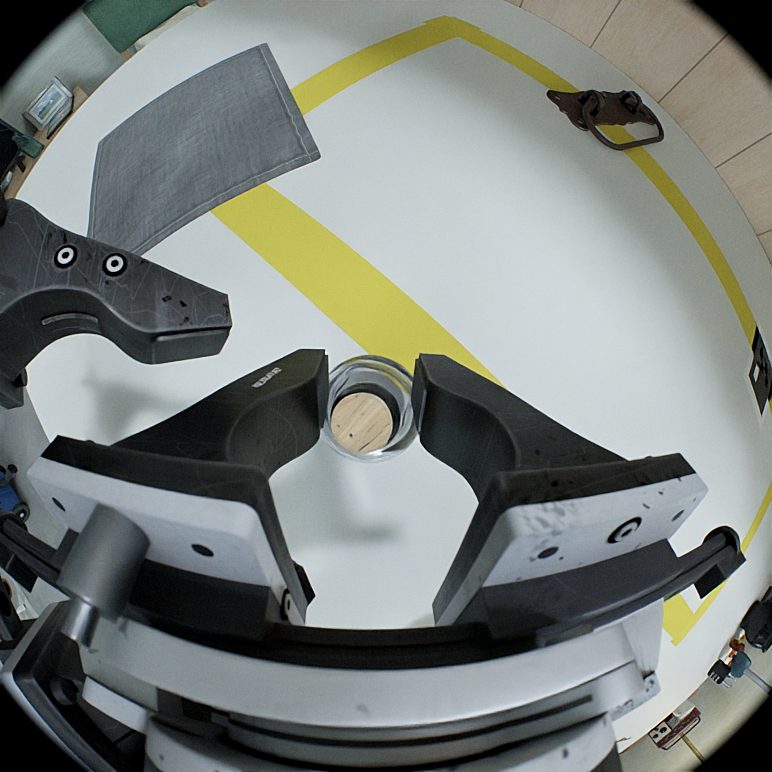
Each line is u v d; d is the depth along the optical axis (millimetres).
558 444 60
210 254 177
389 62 175
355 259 178
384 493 181
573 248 180
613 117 176
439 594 56
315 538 181
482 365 180
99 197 173
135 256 52
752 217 171
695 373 182
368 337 179
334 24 173
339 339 179
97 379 178
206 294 63
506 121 177
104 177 173
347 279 178
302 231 178
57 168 171
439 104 177
